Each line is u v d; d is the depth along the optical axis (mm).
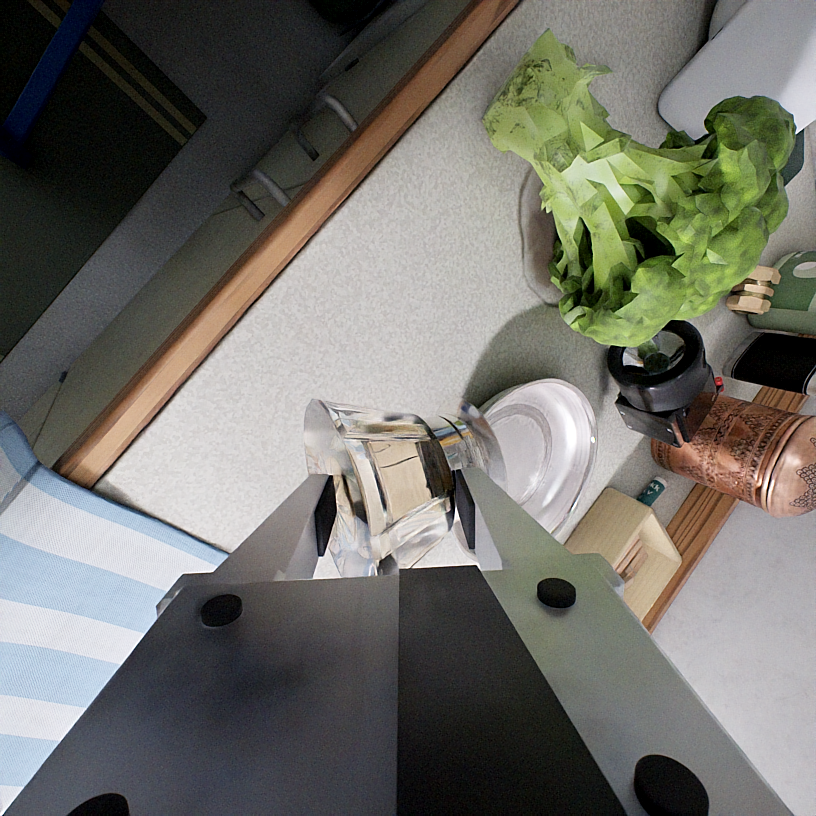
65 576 220
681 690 55
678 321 360
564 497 395
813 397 543
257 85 950
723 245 221
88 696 245
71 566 220
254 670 60
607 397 412
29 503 205
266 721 52
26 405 903
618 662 60
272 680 58
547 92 229
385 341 280
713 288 233
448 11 475
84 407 431
